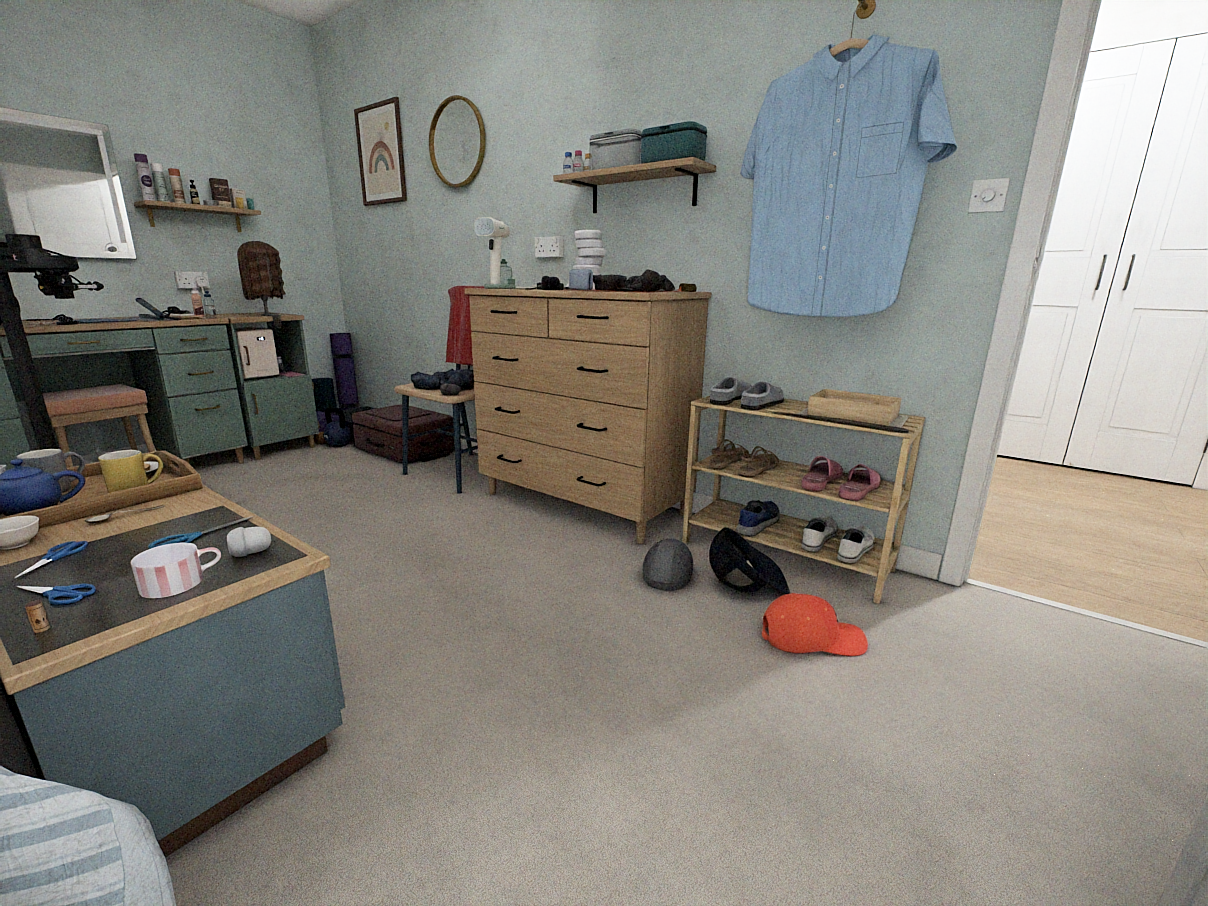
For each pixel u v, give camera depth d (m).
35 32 2.383
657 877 0.930
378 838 0.989
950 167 1.604
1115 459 2.930
